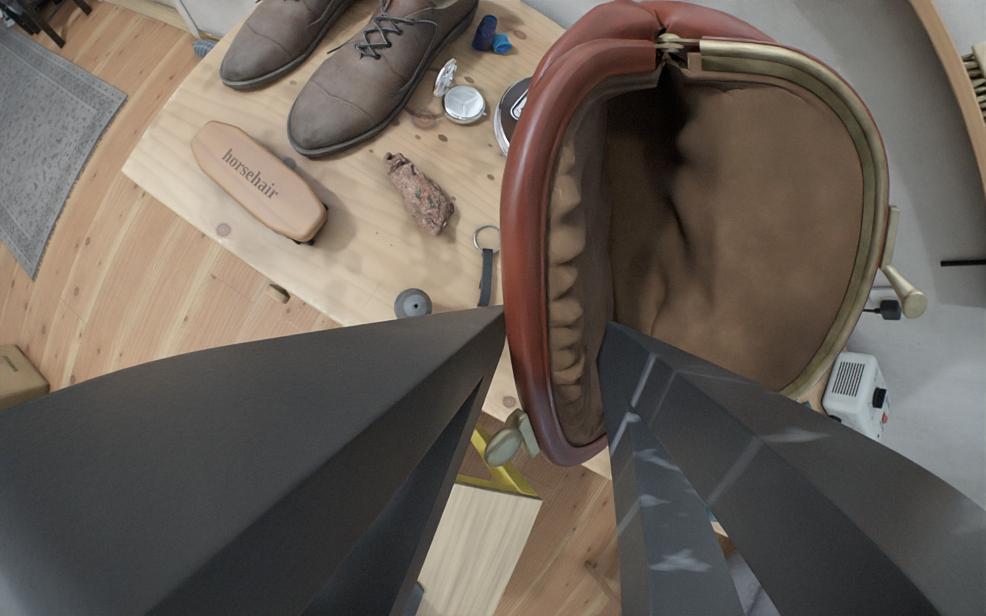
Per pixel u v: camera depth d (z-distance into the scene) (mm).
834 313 59
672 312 98
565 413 70
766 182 56
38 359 774
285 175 296
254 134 324
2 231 667
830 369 553
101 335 860
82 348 838
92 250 833
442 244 375
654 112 86
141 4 747
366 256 359
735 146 56
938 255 255
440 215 348
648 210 106
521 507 520
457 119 360
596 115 59
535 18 385
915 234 274
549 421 67
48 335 788
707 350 88
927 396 447
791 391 76
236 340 985
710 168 64
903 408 554
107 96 779
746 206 62
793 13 199
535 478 1213
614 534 1306
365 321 362
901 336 425
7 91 549
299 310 1026
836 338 61
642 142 93
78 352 833
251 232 331
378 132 350
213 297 962
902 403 546
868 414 455
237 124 318
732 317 78
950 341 312
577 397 66
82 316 834
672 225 101
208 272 954
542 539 1235
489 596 518
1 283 689
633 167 99
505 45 373
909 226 276
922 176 210
